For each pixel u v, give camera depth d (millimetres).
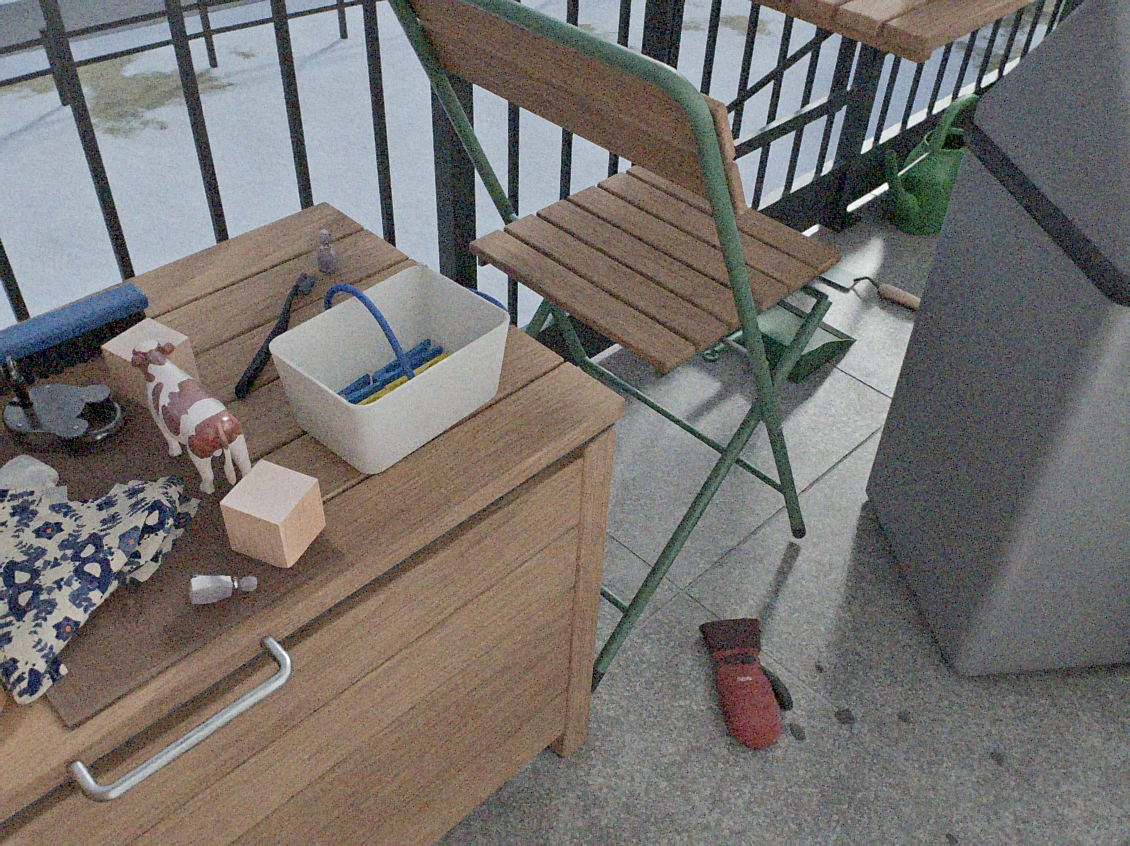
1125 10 950
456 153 1332
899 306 2025
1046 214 1073
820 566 1519
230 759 776
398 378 920
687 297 1183
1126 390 1047
